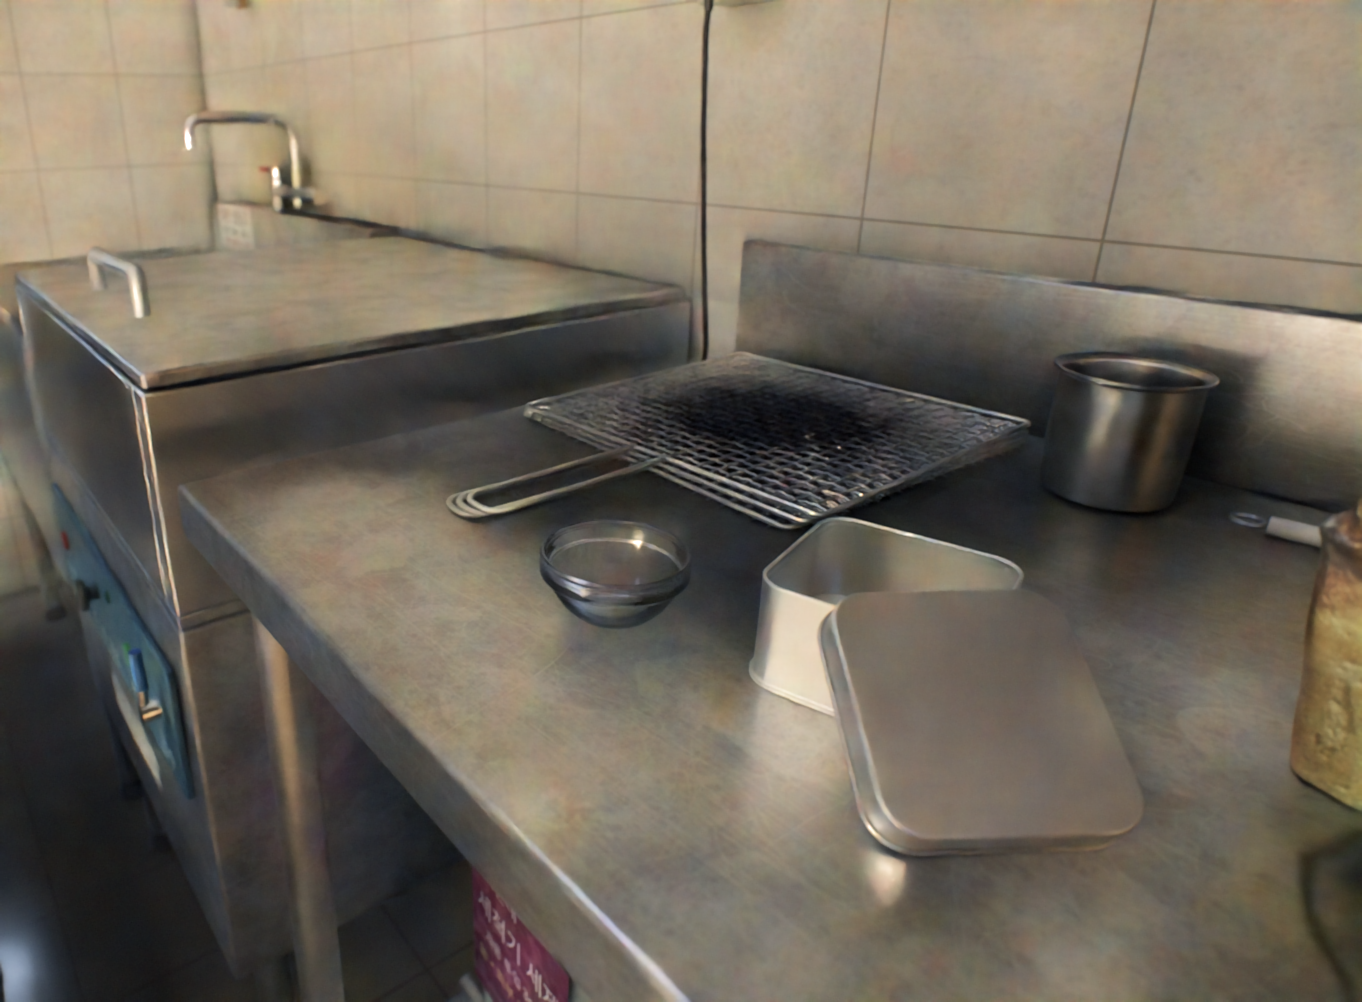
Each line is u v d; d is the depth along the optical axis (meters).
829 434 0.674
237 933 0.842
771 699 0.381
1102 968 0.257
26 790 1.540
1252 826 0.308
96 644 1.206
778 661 0.380
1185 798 0.321
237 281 1.020
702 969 0.259
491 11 1.169
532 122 1.149
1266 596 0.456
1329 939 0.263
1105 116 0.627
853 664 0.322
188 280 1.032
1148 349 0.616
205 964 1.215
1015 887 0.285
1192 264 0.603
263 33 1.775
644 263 1.037
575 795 0.328
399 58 1.378
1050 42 0.645
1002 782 0.297
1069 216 0.659
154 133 2.085
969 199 0.717
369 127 1.501
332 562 0.506
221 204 2.006
